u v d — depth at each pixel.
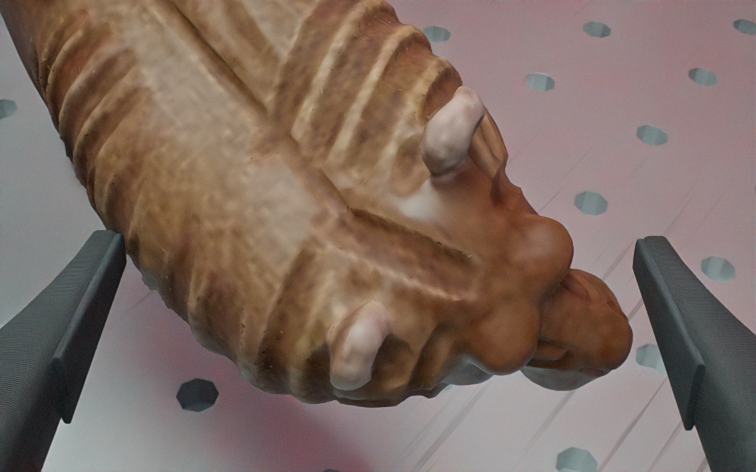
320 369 0.143
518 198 0.147
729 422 0.116
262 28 0.152
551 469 0.309
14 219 0.372
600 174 0.400
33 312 0.134
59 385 0.128
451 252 0.138
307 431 0.316
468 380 0.153
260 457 0.309
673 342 0.135
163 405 0.320
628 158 0.407
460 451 0.313
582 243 0.374
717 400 0.120
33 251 0.361
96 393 0.322
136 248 0.157
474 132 0.142
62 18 0.165
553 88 0.436
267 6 0.153
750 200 0.394
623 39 0.463
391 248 0.140
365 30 0.152
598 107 0.428
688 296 0.139
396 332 0.138
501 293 0.140
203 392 0.332
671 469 0.310
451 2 0.477
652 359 0.349
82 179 0.169
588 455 0.315
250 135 0.150
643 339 0.345
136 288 0.352
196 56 0.156
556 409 0.324
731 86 0.443
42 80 0.172
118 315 0.343
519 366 0.142
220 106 0.153
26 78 0.428
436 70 0.151
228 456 0.308
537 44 0.457
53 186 0.384
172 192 0.150
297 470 0.306
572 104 0.429
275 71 0.150
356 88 0.146
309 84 0.148
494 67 0.444
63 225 0.371
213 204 0.146
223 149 0.149
